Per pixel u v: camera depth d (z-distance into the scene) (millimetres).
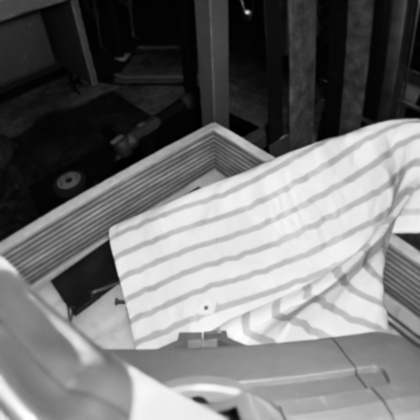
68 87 2010
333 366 121
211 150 397
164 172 362
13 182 734
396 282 275
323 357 130
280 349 142
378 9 434
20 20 374
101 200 320
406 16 452
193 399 108
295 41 354
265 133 497
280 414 90
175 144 360
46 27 414
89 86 1994
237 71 2039
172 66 2130
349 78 462
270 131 400
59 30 379
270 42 331
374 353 127
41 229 287
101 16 3211
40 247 296
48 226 291
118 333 279
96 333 279
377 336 145
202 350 146
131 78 1890
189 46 1135
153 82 1973
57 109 1815
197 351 145
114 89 1938
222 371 125
